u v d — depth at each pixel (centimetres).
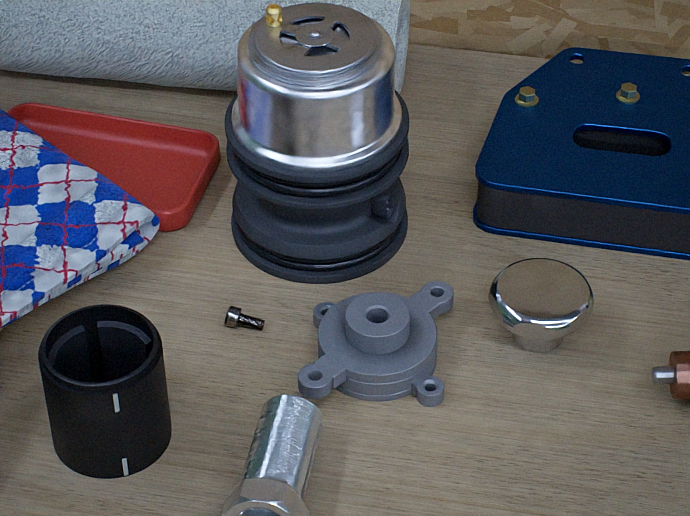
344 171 87.0
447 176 97.6
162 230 94.1
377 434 84.0
